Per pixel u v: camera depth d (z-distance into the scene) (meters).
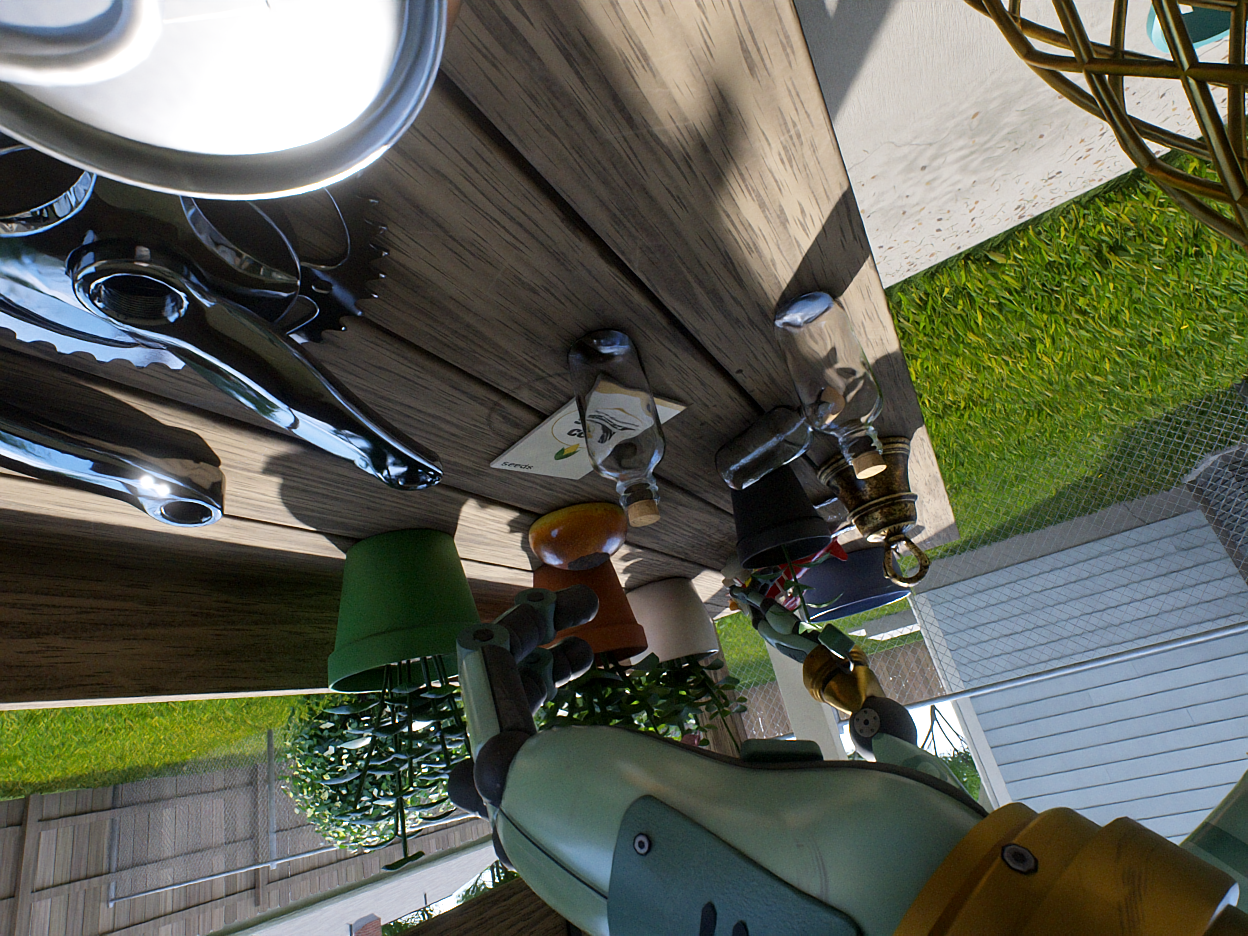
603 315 0.334
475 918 0.613
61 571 0.436
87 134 0.080
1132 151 0.414
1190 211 0.412
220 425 0.342
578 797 0.117
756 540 0.559
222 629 0.513
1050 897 0.074
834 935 0.092
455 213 0.254
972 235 1.824
